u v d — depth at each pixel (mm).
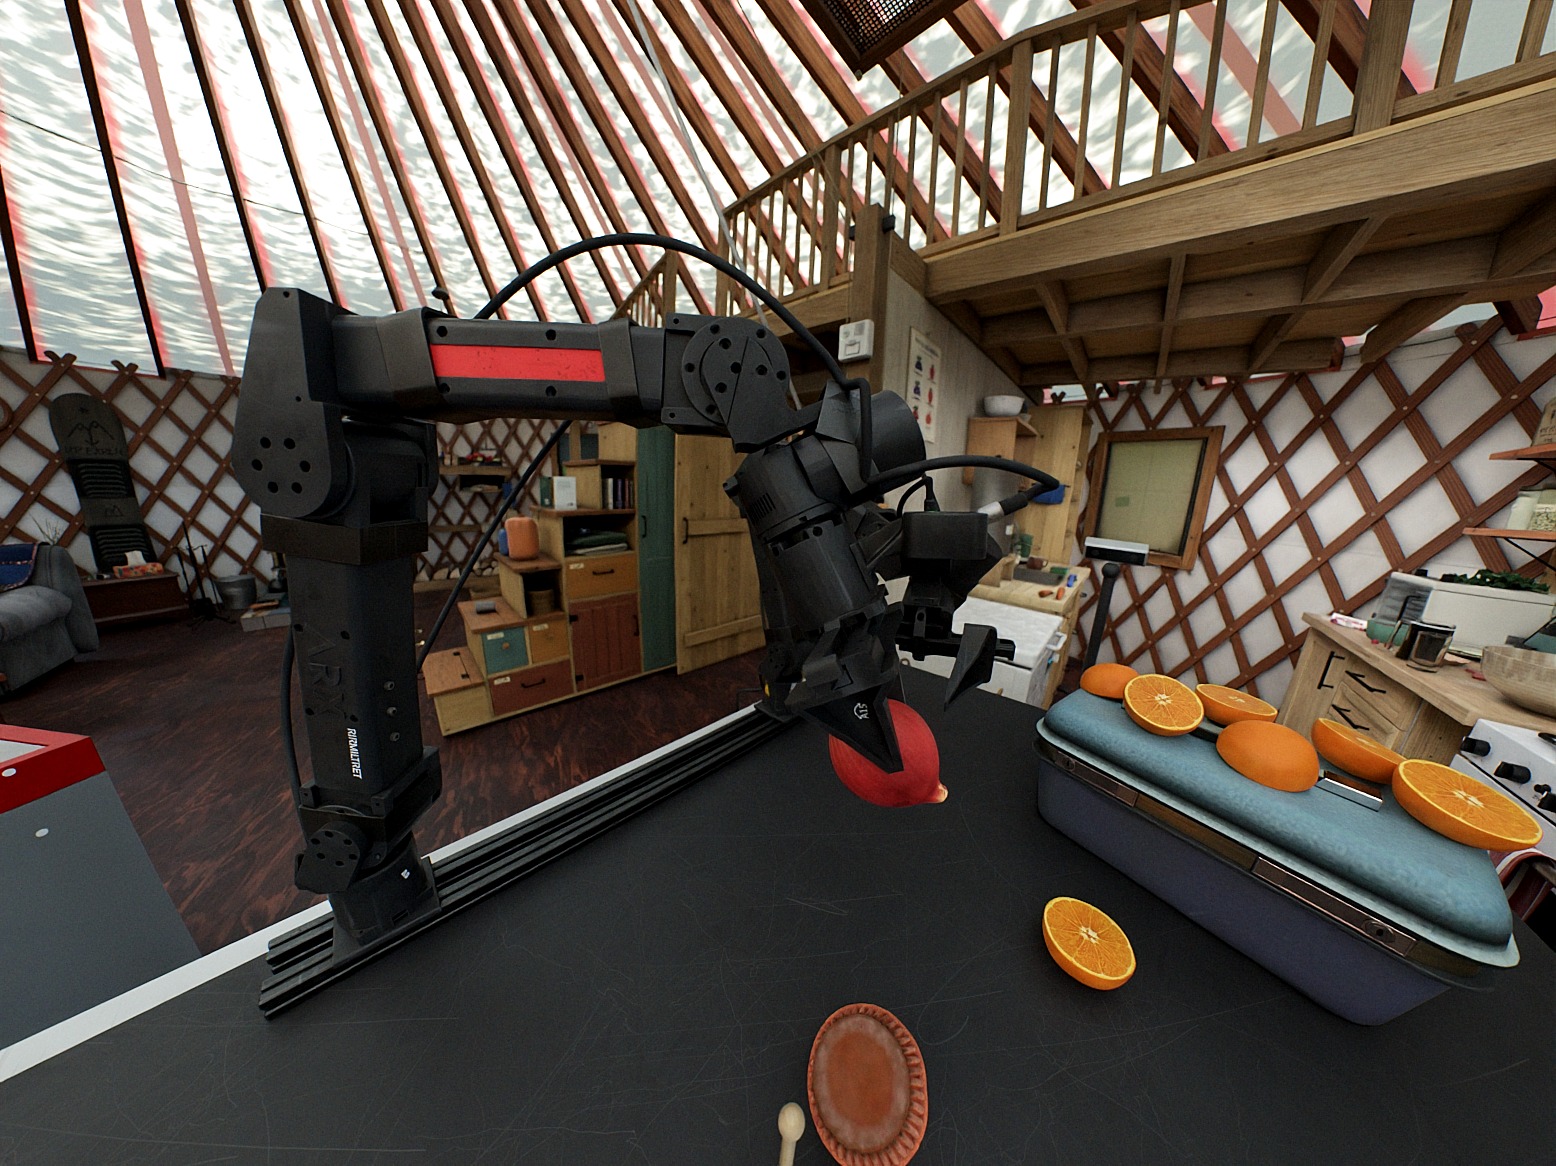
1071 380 2375
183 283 2382
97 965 564
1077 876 383
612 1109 211
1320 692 1435
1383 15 697
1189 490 2460
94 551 2642
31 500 2429
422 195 2374
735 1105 217
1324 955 248
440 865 340
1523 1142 181
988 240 1318
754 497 239
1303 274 1157
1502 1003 246
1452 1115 195
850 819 466
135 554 2709
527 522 2099
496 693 1978
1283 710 1686
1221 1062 231
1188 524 2483
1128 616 2875
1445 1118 194
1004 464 201
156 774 1388
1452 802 235
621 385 209
